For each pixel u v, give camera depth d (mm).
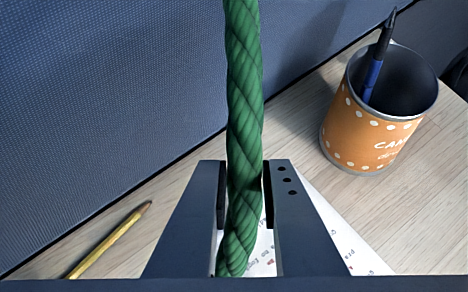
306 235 133
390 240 481
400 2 614
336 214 487
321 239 131
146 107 396
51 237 440
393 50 471
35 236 421
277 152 515
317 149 521
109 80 342
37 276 431
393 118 428
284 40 476
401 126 440
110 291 83
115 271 440
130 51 335
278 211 146
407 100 499
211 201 152
